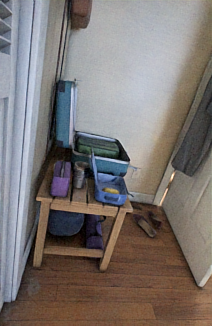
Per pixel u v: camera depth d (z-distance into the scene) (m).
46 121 0.994
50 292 0.963
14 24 0.433
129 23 1.343
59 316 0.878
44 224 0.952
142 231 1.577
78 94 1.491
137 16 1.332
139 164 1.819
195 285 1.219
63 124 1.045
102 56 1.405
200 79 1.565
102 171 1.197
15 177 0.628
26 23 0.466
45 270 1.063
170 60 1.476
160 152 1.795
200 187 1.417
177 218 1.642
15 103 0.536
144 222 1.623
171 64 1.489
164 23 1.369
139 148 1.750
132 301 1.025
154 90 1.553
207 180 1.357
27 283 0.976
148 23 1.357
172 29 1.392
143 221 1.631
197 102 1.622
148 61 1.458
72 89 0.978
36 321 0.839
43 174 1.276
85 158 1.145
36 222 1.258
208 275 1.168
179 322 0.985
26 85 0.521
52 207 0.928
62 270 1.088
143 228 1.599
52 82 0.960
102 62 1.421
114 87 1.504
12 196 0.656
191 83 1.568
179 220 1.603
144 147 1.752
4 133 0.516
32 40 0.486
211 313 1.073
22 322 0.823
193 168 1.488
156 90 1.555
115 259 1.250
